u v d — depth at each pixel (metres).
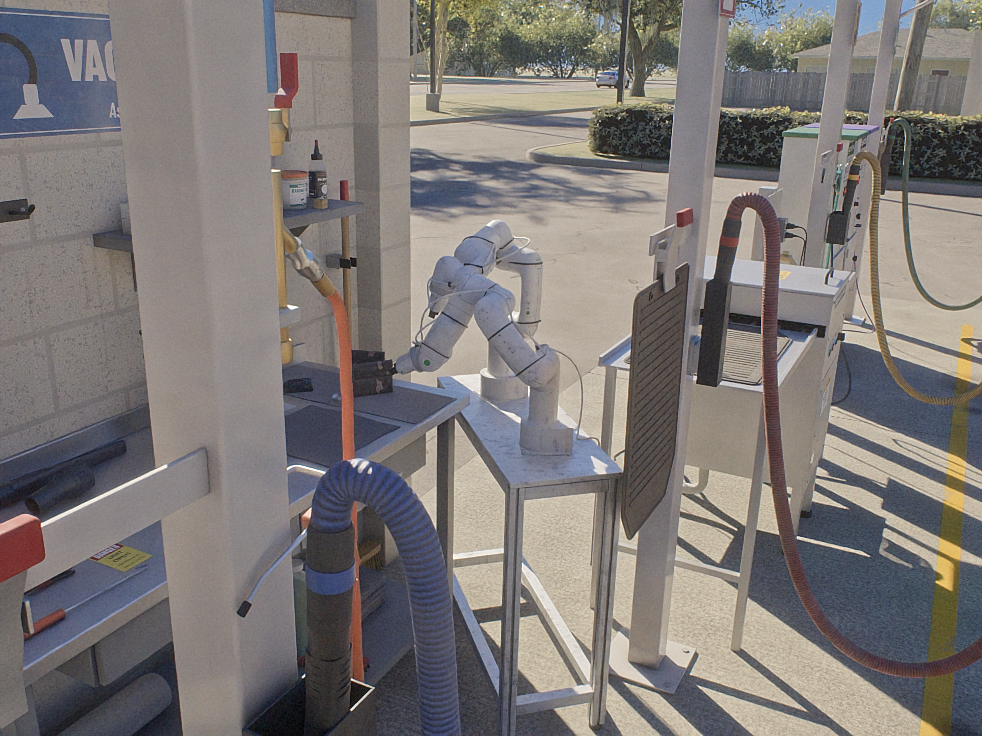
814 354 3.336
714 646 3.037
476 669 2.892
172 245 0.862
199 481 0.916
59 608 1.569
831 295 3.248
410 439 2.413
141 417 2.363
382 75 2.910
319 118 2.824
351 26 2.886
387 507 0.880
